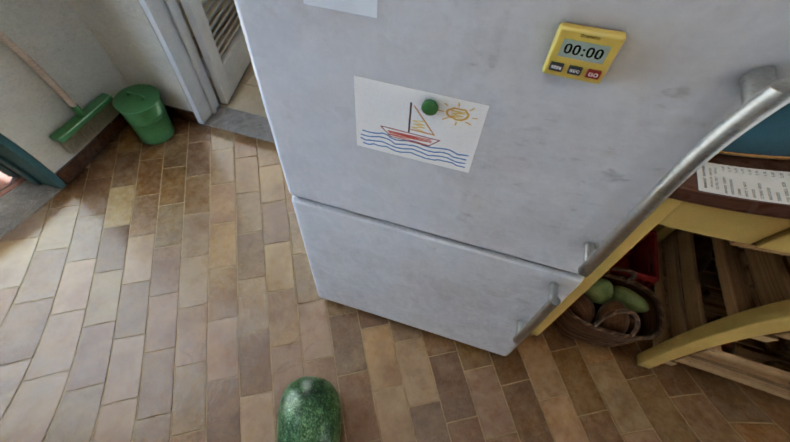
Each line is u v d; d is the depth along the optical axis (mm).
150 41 1676
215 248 1643
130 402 1326
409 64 573
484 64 538
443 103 608
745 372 1249
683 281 1370
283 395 1217
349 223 981
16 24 1555
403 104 633
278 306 1514
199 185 1817
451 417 1320
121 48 1767
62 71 1682
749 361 1188
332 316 1498
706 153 479
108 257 1612
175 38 1695
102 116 1808
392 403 1339
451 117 625
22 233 1666
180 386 1355
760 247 828
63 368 1385
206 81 1956
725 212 788
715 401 1374
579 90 526
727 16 430
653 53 465
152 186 1809
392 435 1288
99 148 1895
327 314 1500
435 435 1290
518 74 534
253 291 1545
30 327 1461
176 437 1273
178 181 1827
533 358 1428
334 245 1103
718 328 1117
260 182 1834
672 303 1394
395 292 1231
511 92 559
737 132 452
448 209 814
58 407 1327
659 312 1337
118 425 1292
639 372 1409
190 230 1687
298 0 546
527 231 793
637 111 524
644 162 583
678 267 1430
